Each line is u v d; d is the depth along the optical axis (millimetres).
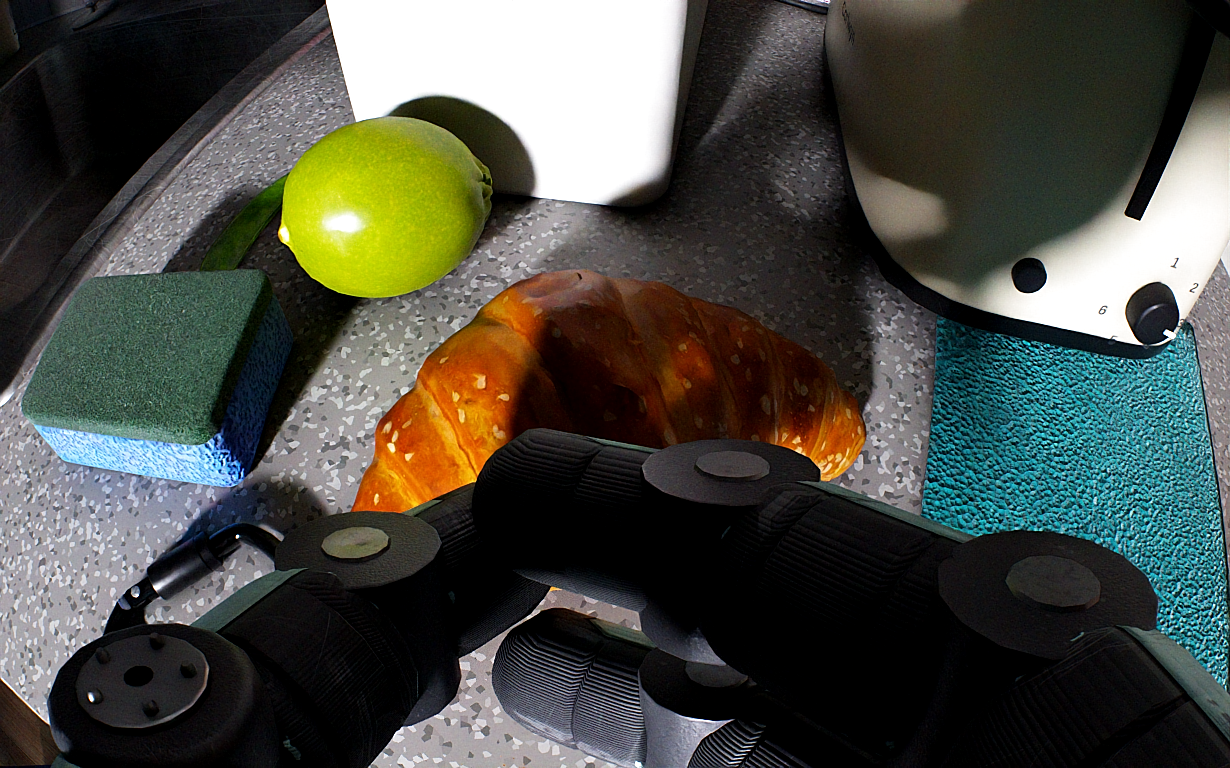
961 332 230
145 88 559
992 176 182
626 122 235
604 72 220
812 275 250
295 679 63
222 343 186
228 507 187
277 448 201
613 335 159
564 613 106
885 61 215
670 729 82
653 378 156
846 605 57
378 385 217
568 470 86
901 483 196
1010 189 182
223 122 324
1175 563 168
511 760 148
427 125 211
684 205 274
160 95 563
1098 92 146
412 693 79
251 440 195
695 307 184
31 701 134
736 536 70
